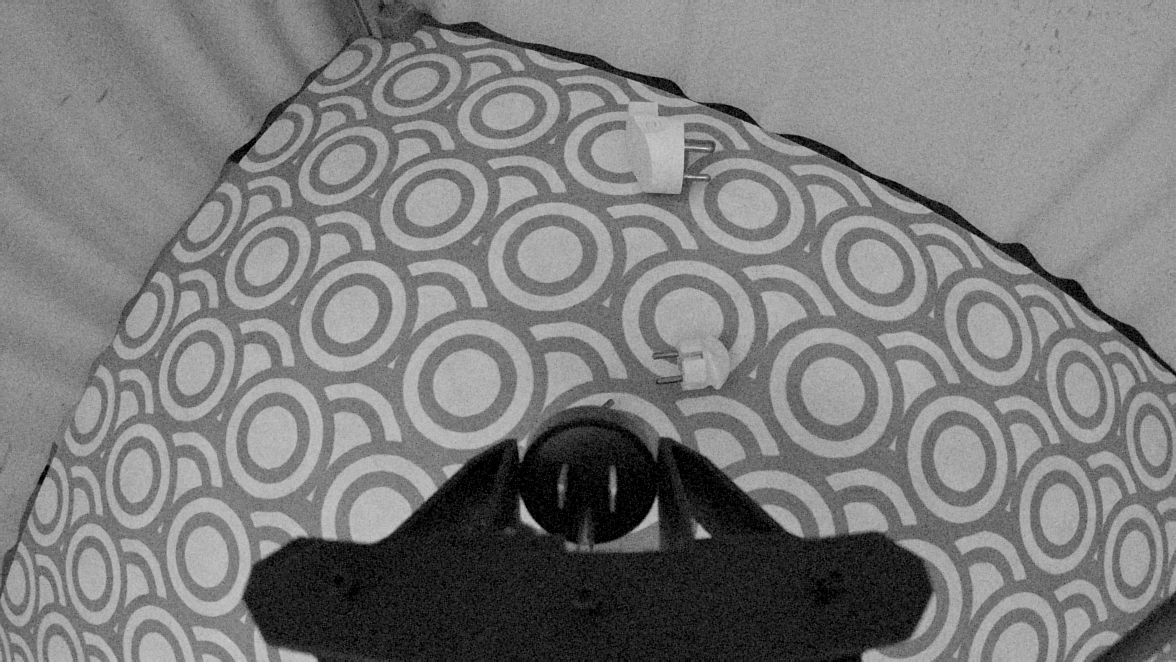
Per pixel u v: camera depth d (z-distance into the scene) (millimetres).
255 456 404
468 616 73
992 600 321
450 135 511
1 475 352
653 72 519
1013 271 420
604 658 67
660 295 432
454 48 564
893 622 67
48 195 332
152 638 345
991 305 410
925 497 358
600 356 417
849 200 456
